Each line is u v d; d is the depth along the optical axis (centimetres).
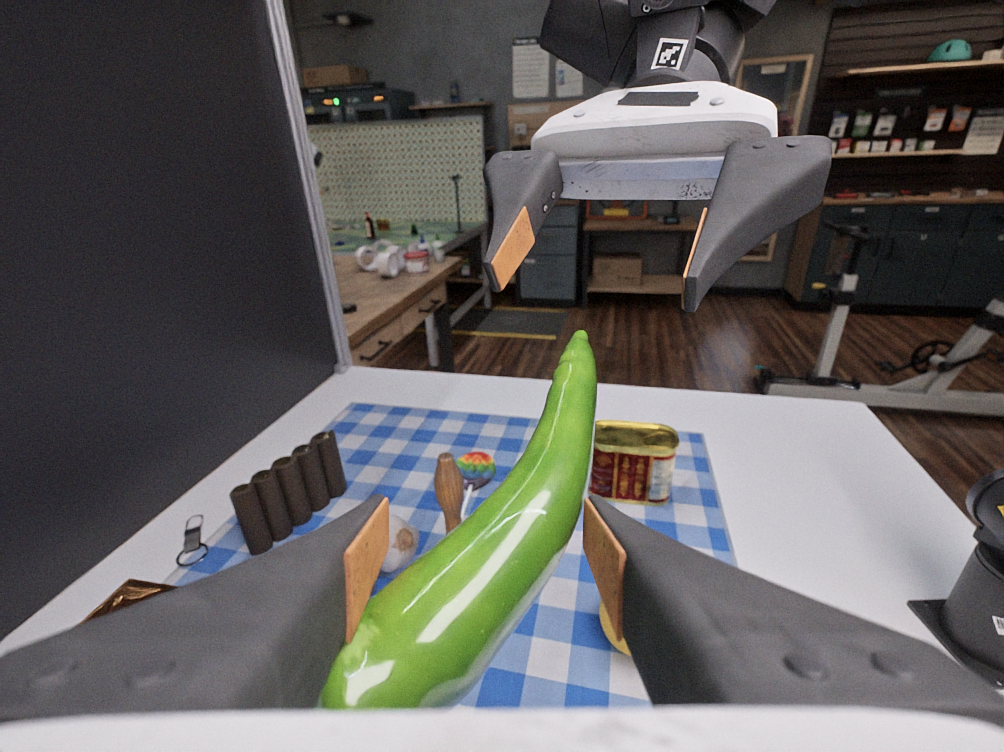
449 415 77.2
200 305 62.2
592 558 11.9
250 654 6.2
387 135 380.3
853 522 52.8
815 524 52.8
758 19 25.1
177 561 50.9
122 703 5.2
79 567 49.8
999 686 36.4
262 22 69.4
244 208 68.4
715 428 70.9
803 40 341.8
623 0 24.3
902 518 53.1
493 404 80.1
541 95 396.5
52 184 45.2
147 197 54.3
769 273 413.0
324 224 83.9
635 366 301.7
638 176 21.9
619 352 322.6
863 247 349.5
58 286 46.3
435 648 9.9
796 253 390.1
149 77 53.7
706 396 79.7
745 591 7.7
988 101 330.5
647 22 22.4
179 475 60.8
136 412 54.7
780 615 7.0
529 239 21.5
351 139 389.1
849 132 356.3
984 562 36.9
